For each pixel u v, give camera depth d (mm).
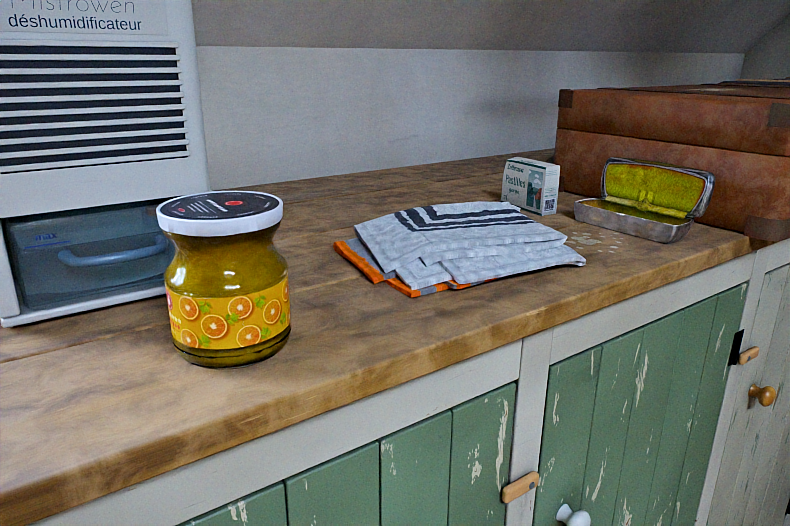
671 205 690
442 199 850
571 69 1305
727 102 677
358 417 426
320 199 852
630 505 745
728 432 880
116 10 416
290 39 901
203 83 854
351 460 434
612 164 750
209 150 886
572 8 1154
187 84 459
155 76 443
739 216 688
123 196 454
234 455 372
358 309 480
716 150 696
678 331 688
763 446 996
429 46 1061
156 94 445
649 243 654
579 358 578
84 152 429
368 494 455
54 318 460
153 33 434
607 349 604
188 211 365
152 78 442
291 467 403
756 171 663
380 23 957
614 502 715
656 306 641
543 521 626
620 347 619
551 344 545
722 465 903
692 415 782
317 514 429
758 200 667
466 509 537
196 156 479
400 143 1089
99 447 310
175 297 370
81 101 419
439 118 1126
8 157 402
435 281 512
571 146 869
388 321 458
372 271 540
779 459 1071
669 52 1502
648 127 762
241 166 922
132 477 313
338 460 427
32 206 420
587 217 726
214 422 334
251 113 908
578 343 570
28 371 383
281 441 391
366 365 393
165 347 416
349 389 386
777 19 1618
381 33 978
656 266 582
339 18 908
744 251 685
